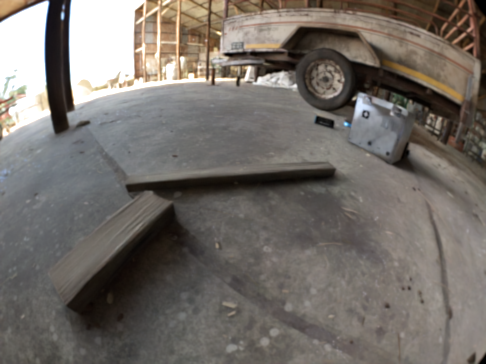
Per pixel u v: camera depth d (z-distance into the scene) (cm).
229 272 21.6
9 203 23.9
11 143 84.7
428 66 62.8
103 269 16.4
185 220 28.3
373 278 18.9
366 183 40.8
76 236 22.3
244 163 45.5
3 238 15.3
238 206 31.9
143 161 44.8
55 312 11.2
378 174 45.9
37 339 6.6
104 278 16.5
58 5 31.5
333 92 127.0
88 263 16.2
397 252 21.9
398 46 74.4
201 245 24.8
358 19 84.8
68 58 133.2
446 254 18.5
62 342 8.5
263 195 34.7
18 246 16.0
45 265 16.0
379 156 56.3
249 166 39.7
